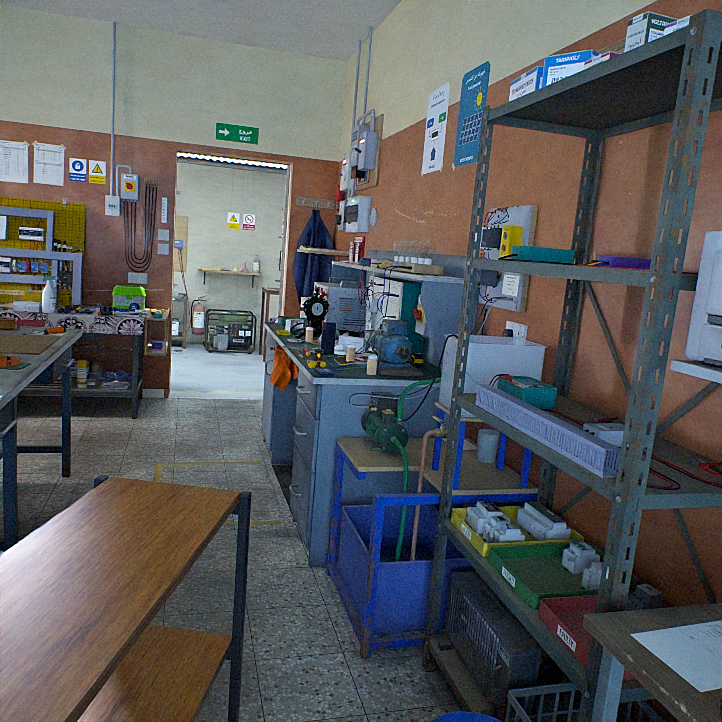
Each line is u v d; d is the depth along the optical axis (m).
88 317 4.466
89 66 4.802
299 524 2.903
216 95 5.068
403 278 3.627
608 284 1.894
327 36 4.684
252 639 2.215
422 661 2.152
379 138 4.206
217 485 3.578
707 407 1.520
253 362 7.358
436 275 2.903
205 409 5.153
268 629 2.280
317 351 2.955
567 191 2.116
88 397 5.219
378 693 1.996
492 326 2.601
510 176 2.498
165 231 5.148
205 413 5.035
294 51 5.111
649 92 1.502
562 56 1.550
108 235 5.055
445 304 2.692
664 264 1.123
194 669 1.308
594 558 1.762
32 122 4.774
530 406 1.610
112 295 5.146
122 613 0.898
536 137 2.319
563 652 1.397
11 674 0.758
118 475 3.602
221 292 8.289
